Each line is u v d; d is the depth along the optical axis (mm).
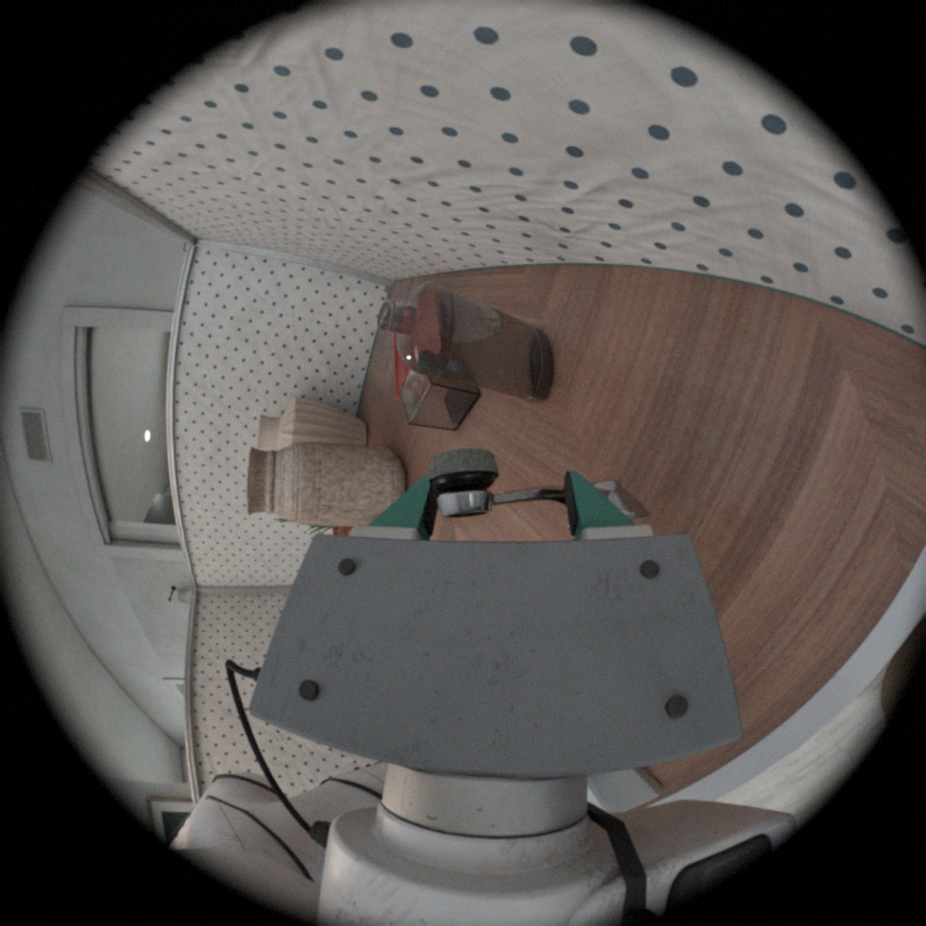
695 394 206
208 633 742
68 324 422
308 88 79
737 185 80
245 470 831
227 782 144
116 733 674
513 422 377
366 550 102
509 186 182
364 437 832
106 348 1115
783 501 147
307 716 60
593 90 66
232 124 98
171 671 1203
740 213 98
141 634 1012
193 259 493
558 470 318
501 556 97
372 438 808
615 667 66
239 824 85
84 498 664
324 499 498
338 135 135
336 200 265
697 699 53
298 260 641
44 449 482
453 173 180
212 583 897
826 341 116
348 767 571
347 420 803
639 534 114
